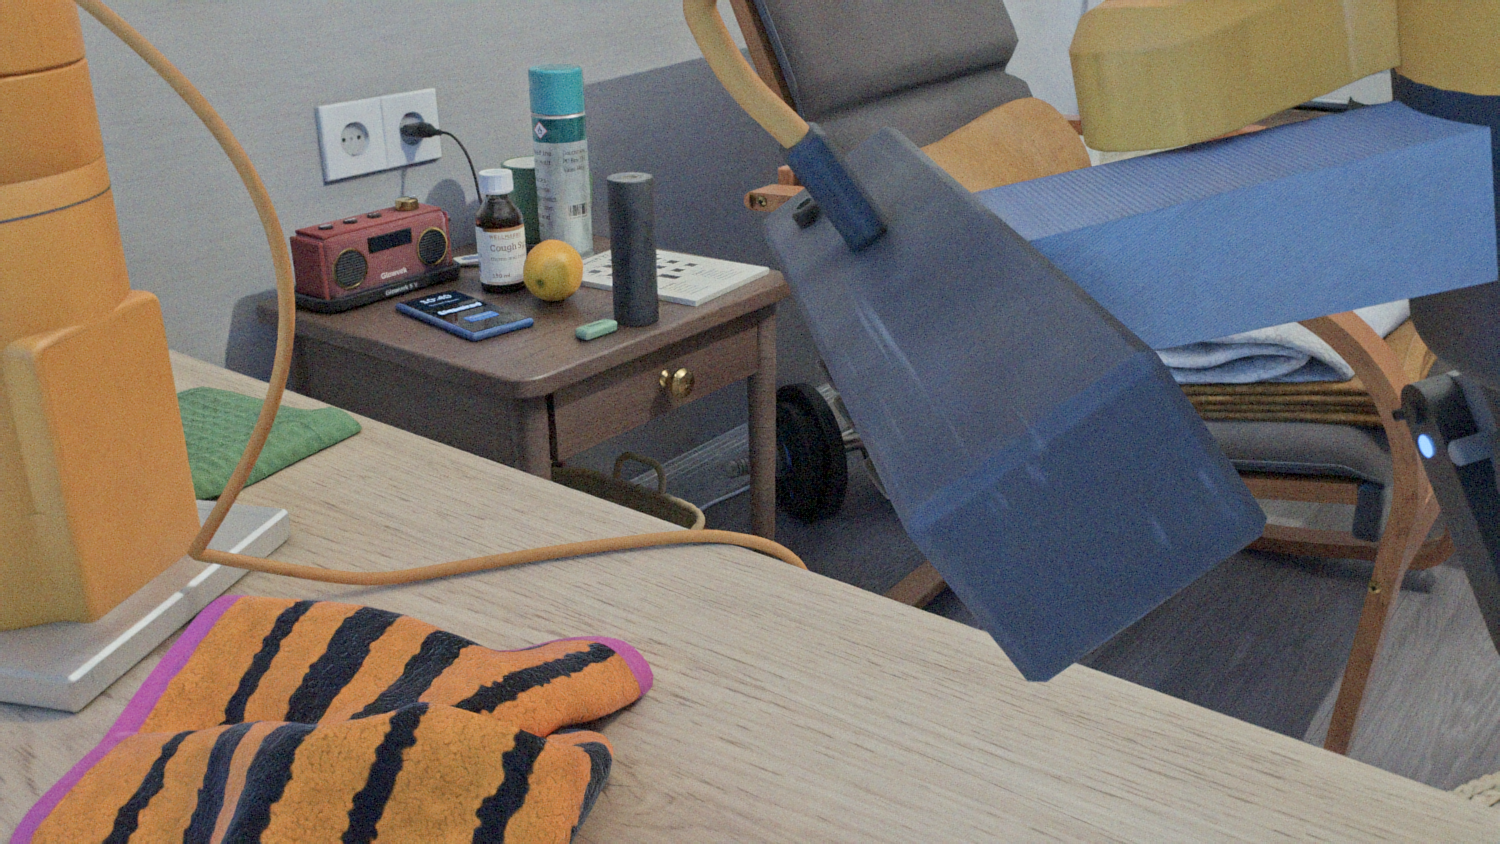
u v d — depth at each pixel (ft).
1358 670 4.583
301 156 5.084
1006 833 1.185
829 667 1.434
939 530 0.445
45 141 1.340
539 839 1.067
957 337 0.524
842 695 1.386
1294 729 5.491
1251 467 4.794
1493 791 5.066
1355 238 0.600
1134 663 5.959
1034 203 0.624
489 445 4.465
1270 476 4.797
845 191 0.650
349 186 5.280
